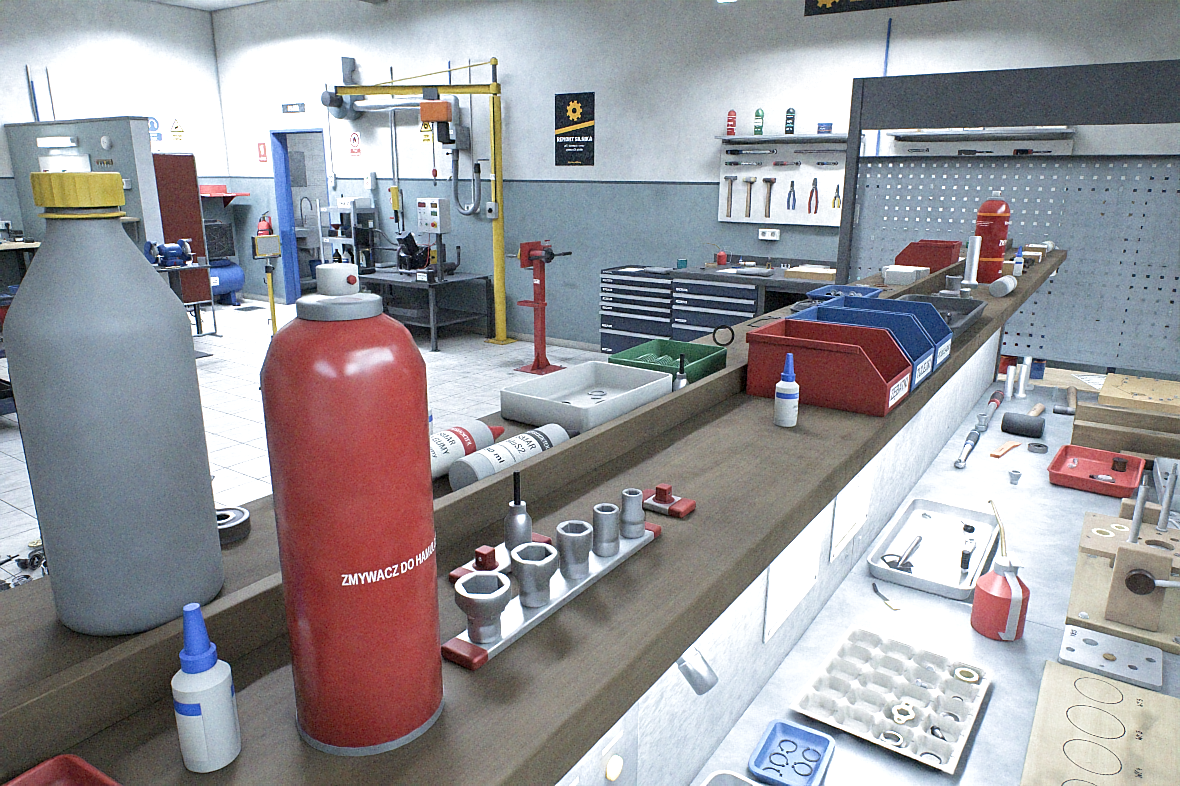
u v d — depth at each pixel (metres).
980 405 2.484
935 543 1.552
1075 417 2.242
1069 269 2.657
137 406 0.393
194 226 7.594
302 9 8.477
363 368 0.297
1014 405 2.485
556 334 7.519
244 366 6.704
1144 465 1.948
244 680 0.384
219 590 0.458
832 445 0.720
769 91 5.893
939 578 1.418
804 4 5.620
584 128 6.848
